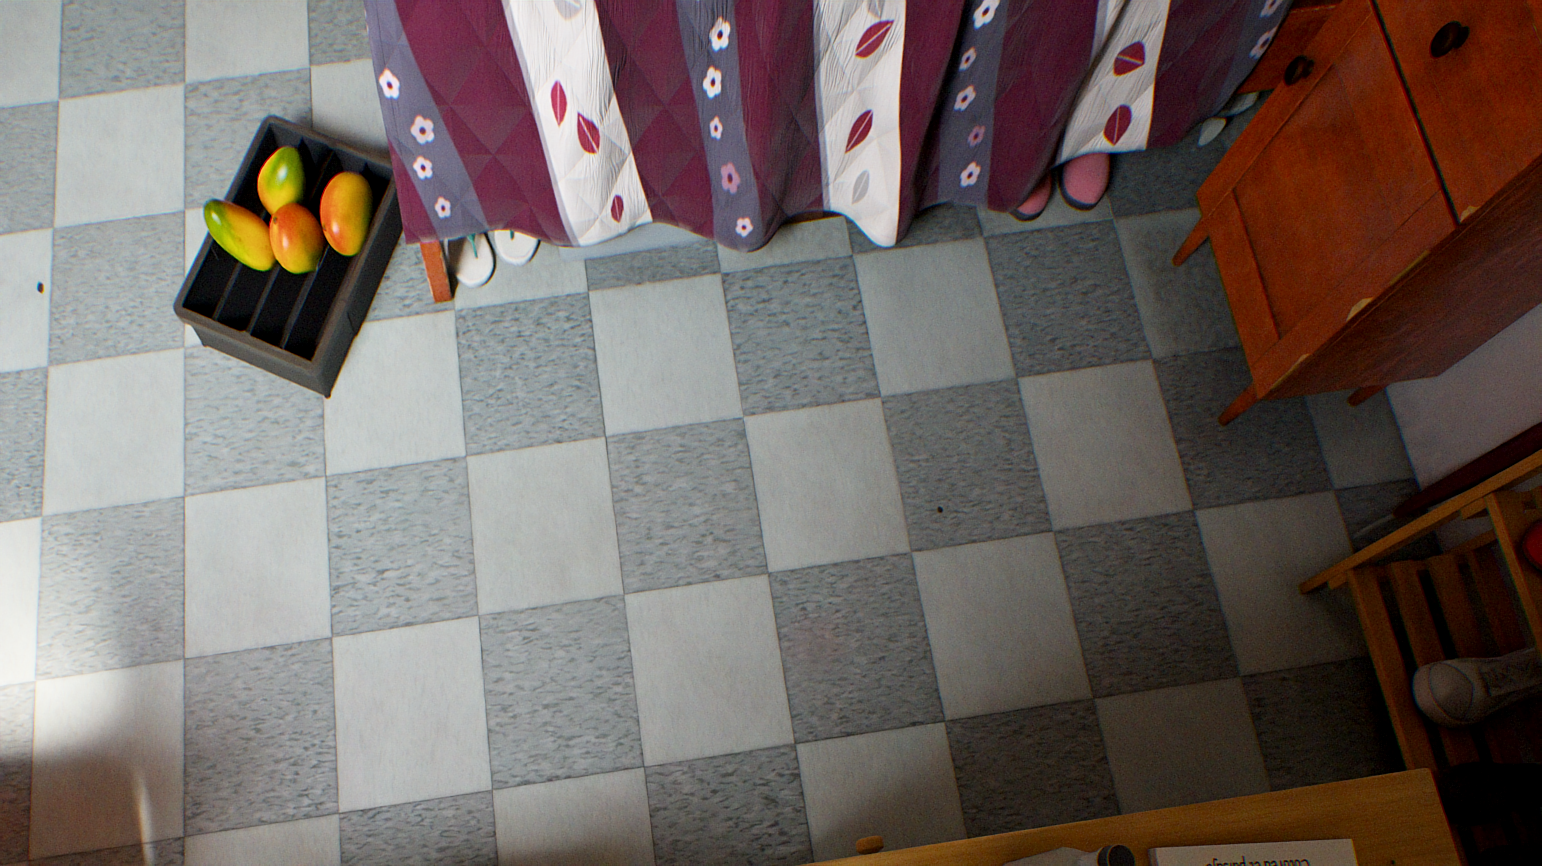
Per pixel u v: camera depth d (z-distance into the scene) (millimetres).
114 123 1556
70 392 1438
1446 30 963
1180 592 1342
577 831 1270
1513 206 975
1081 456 1394
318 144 1447
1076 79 1173
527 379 1435
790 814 1272
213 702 1318
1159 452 1394
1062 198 1502
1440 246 1024
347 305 1377
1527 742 1257
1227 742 1290
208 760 1299
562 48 1066
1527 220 1001
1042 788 1277
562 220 1282
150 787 1291
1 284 1485
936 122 1257
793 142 1225
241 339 1359
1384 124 1067
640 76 1128
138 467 1406
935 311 1455
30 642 1342
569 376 1435
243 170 1429
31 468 1408
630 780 1286
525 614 1344
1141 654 1321
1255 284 1281
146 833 1276
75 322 1467
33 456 1412
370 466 1403
